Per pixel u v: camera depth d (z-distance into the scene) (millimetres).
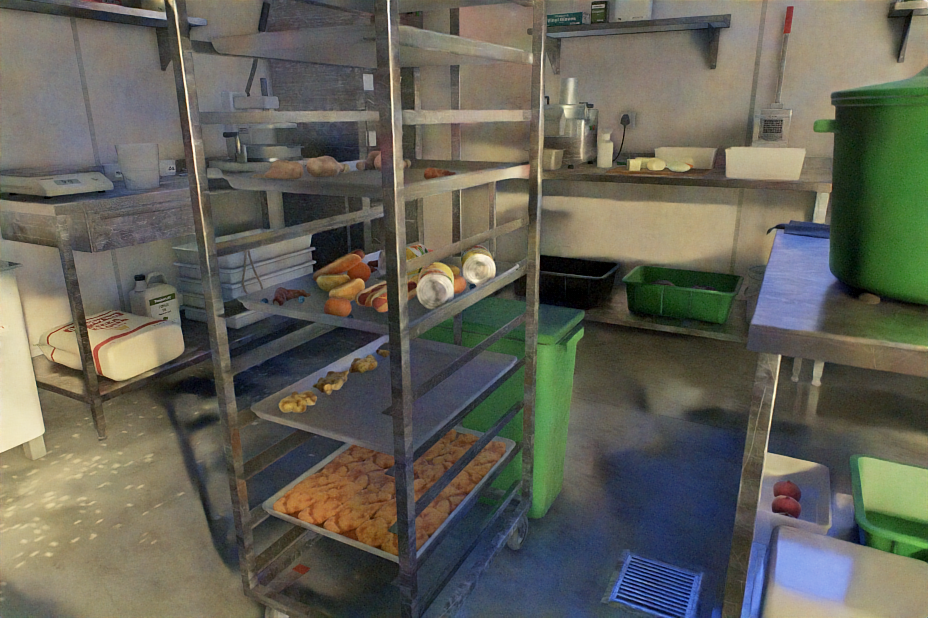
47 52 2649
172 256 3318
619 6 3239
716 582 1643
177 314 3059
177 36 1074
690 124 3404
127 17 2772
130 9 2656
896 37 2898
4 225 2478
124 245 2340
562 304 3411
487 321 1796
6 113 2544
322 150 3695
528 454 1679
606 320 3208
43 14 2616
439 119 1077
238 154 3144
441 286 1230
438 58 1267
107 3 2639
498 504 1633
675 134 3453
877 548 1373
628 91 3509
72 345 2496
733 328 3018
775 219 3332
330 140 3649
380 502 1416
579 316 1857
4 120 2541
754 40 3163
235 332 3007
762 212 3353
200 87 3333
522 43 3717
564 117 3207
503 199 4040
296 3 3510
